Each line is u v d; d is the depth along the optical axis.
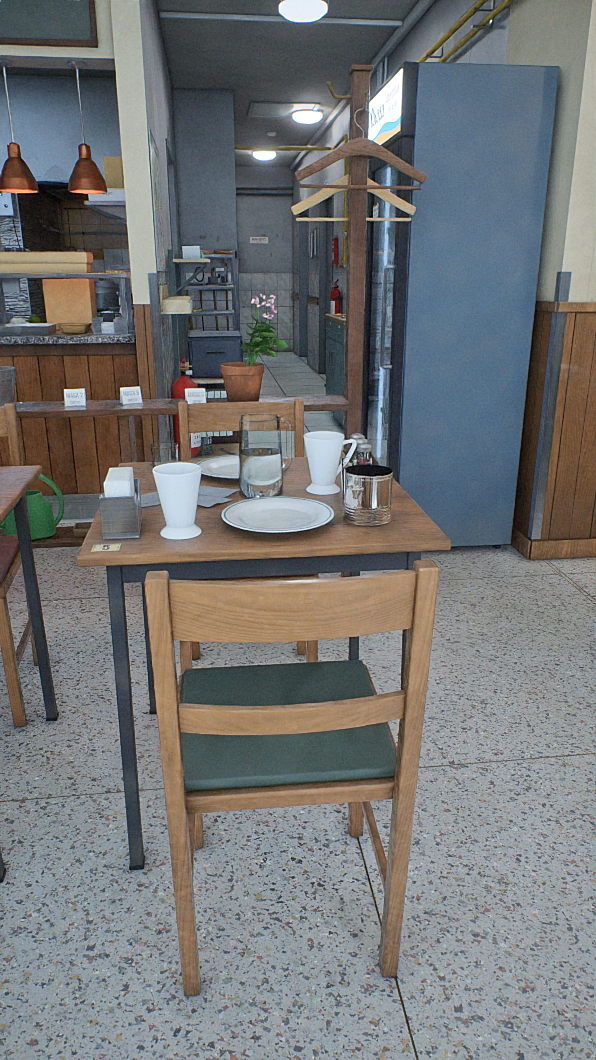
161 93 4.669
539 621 2.718
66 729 2.079
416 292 2.970
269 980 1.339
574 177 2.780
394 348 3.036
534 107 2.792
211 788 1.171
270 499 1.566
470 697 2.231
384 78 5.421
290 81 6.309
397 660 2.446
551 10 2.890
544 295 3.053
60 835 1.686
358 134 2.345
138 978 1.343
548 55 2.930
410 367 3.070
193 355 4.461
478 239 2.930
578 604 2.857
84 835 1.686
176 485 1.342
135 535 1.388
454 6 3.967
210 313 6.333
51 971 1.357
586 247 2.873
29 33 3.171
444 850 1.639
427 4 4.329
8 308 6.581
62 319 3.938
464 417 3.172
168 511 1.374
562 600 2.892
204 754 1.234
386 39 5.186
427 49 4.462
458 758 1.951
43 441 3.720
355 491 1.420
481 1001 1.299
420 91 2.726
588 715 2.139
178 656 2.475
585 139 2.739
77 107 6.219
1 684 2.308
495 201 2.889
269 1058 1.205
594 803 1.784
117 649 1.414
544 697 2.231
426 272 2.948
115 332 3.635
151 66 3.765
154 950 1.398
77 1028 1.254
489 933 1.433
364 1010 1.284
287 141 9.158
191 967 1.271
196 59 5.658
